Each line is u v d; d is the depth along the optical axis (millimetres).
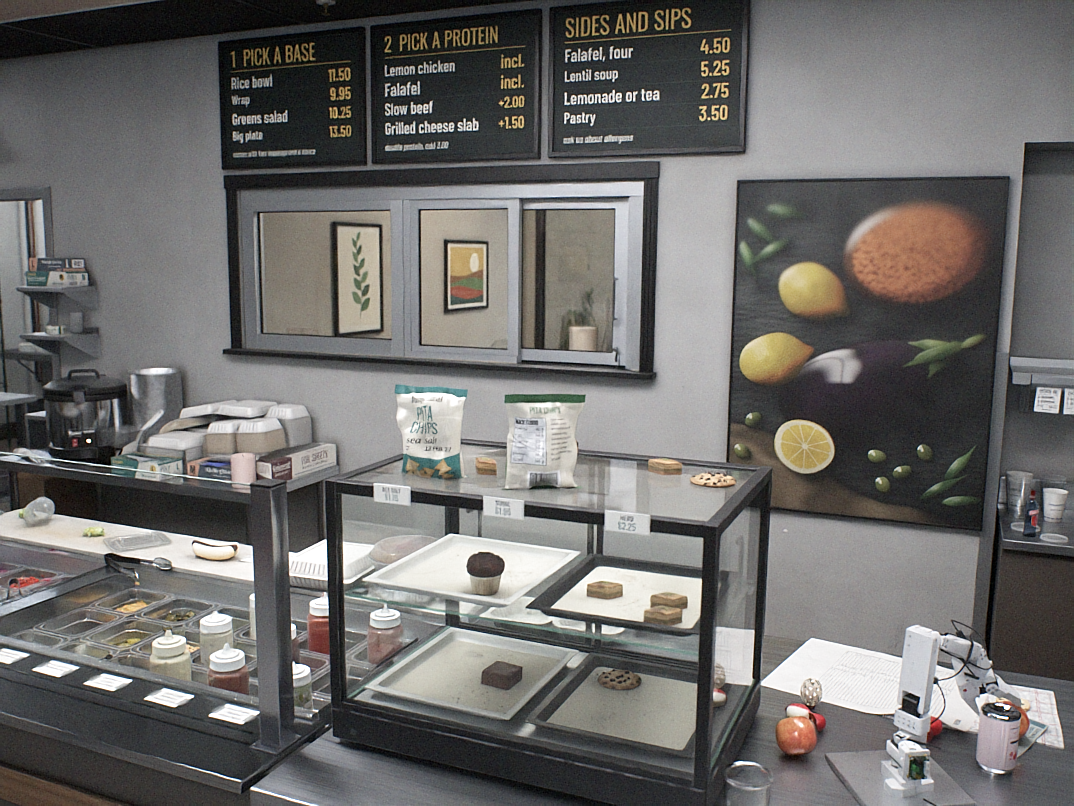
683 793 1535
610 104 3732
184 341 4761
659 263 3765
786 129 3510
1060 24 3122
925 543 3514
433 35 3986
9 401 6143
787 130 3509
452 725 1698
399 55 4060
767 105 3525
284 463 4110
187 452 4263
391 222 4228
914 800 1600
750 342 3646
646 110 3680
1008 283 3290
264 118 4371
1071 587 3135
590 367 3975
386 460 1895
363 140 4176
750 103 3547
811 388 3579
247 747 1755
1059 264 3483
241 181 4468
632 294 3852
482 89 3933
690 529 1471
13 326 9501
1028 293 3536
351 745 1798
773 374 3628
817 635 3717
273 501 1677
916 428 3452
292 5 3917
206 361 4723
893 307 3428
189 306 4719
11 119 5030
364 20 4128
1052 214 3470
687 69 3598
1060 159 3435
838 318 3508
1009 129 3224
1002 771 1690
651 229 3745
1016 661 3233
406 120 4088
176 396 4653
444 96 4004
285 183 4373
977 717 1913
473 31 3914
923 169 3347
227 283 4607
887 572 3581
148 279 4800
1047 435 3575
